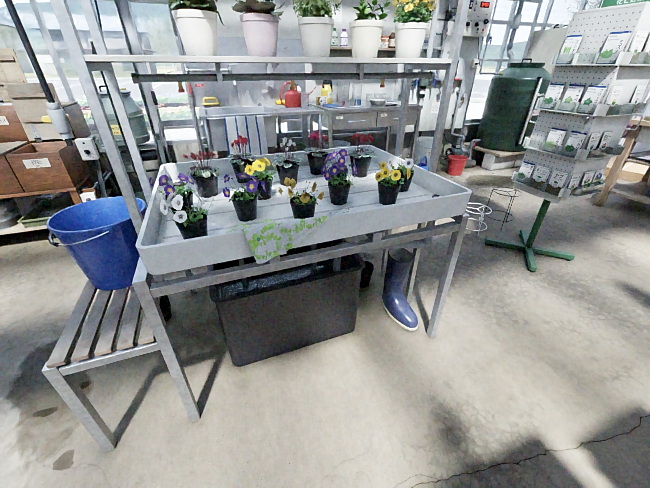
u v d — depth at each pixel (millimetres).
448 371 1272
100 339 851
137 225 926
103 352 820
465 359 1324
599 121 1485
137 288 766
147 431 1062
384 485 926
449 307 1609
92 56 709
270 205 1142
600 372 1269
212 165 1412
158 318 830
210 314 1560
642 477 946
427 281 1802
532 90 3294
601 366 1294
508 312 1577
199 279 821
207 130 2364
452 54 1041
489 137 3708
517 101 3382
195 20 809
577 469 964
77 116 2337
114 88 948
